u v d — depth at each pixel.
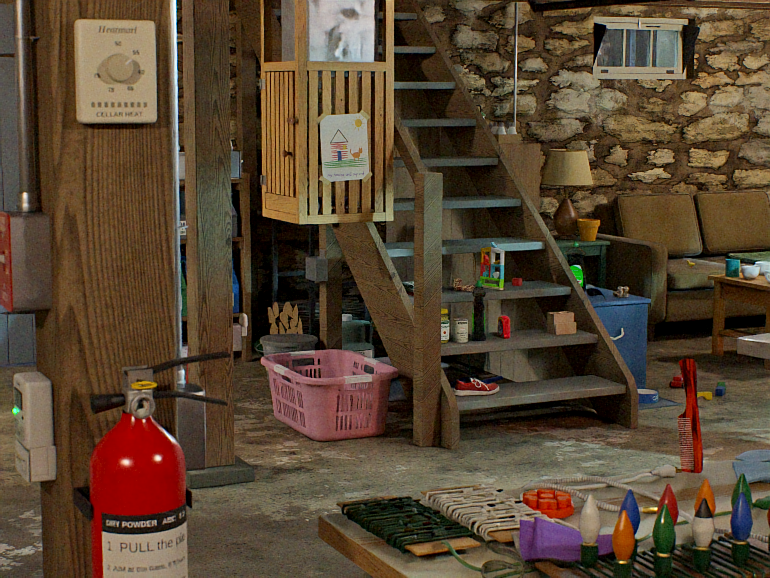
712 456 5.937
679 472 2.439
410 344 6.321
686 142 9.612
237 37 8.114
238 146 8.205
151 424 1.611
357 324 7.403
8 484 5.491
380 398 6.217
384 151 6.161
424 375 6.033
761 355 3.742
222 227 5.405
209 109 5.324
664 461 5.855
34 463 1.680
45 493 1.762
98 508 1.597
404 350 6.380
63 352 1.643
